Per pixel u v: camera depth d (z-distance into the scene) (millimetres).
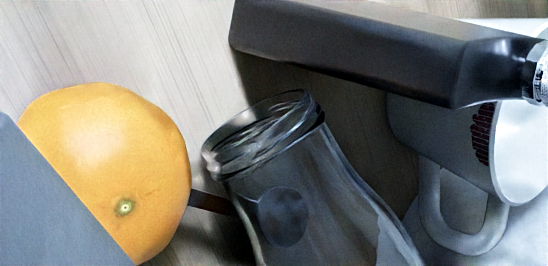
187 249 431
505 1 581
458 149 482
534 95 384
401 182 545
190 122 413
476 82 369
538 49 384
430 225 526
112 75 377
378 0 490
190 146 417
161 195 329
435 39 364
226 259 451
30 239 75
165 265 423
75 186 316
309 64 394
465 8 551
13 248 72
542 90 380
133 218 326
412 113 497
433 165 526
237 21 413
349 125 497
